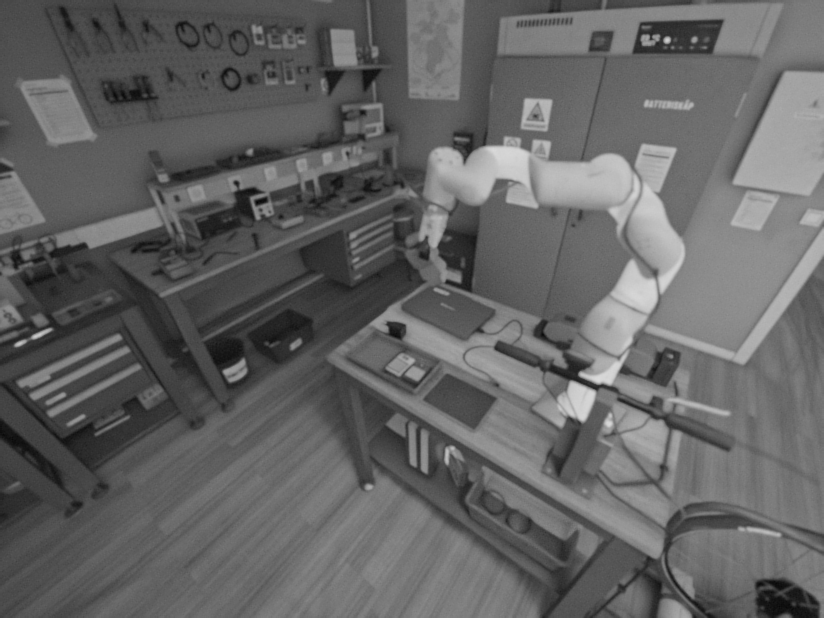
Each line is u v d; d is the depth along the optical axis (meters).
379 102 3.163
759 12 1.293
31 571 1.456
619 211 0.740
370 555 1.511
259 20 2.174
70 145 1.704
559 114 1.853
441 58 2.638
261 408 2.175
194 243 2.056
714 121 1.498
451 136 2.905
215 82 2.072
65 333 1.396
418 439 1.404
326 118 2.841
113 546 1.543
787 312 2.864
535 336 1.302
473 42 2.451
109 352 1.591
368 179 2.888
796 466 1.777
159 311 2.325
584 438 0.747
